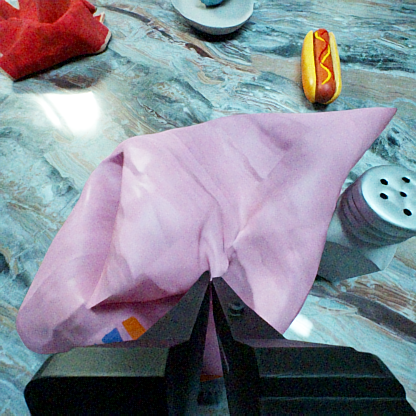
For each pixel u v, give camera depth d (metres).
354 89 0.289
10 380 0.148
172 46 0.339
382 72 0.306
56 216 0.204
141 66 0.315
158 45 0.341
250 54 0.328
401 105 0.274
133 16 0.385
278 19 0.378
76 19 0.293
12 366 0.151
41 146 0.245
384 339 0.158
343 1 0.408
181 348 0.056
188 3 0.387
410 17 0.379
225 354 0.080
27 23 0.276
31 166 0.232
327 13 0.387
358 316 0.165
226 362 0.077
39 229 0.198
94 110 0.272
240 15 0.361
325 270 0.163
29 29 0.273
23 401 0.142
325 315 0.165
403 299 0.170
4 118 0.266
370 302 0.169
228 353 0.074
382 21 0.373
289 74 0.305
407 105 0.274
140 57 0.325
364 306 0.168
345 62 0.317
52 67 0.315
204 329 0.095
